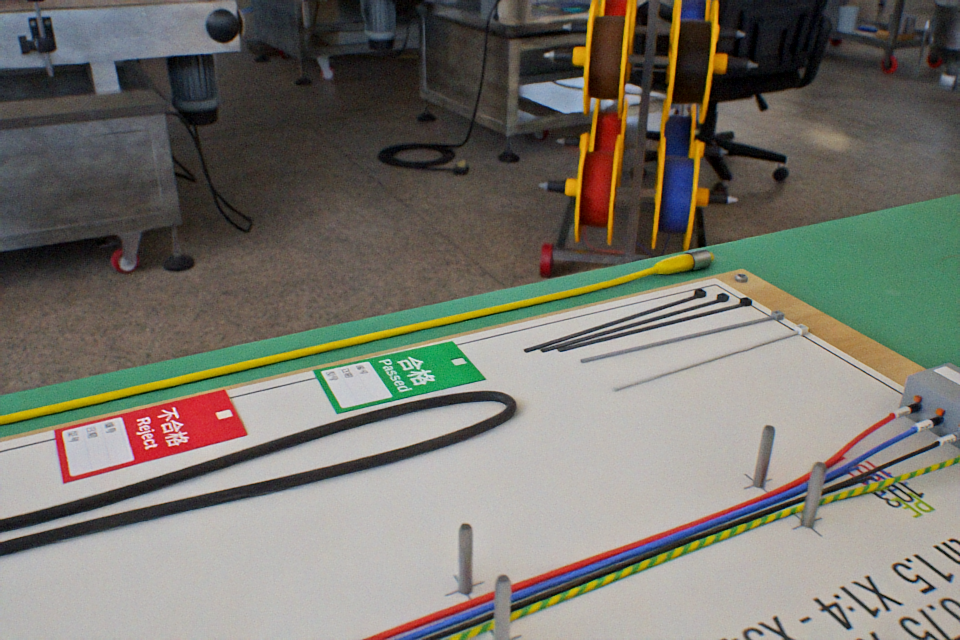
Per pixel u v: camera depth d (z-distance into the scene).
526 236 2.870
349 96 4.496
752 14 2.923
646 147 2.818
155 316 2.348
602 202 2.364
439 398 0.493
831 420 0.488
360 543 0.397
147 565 0.383
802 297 0.665
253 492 0.423
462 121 4.099
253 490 0.423
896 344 0.602
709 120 3.345
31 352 2.173
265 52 5.338
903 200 3.214
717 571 0.384
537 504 0.422
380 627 0.354
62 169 2.364
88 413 0.517
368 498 0.425
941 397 0.469
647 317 0.595
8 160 2.296
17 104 2.265
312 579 0.377
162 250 2.736
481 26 3.473
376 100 4.429
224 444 0.462
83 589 0.370
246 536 0.400
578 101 4.457
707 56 2.158
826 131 4.018
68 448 0.456
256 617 0.358
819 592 0.373
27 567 0.381
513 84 3.432
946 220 0.811
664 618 0.360
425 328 0.612
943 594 0.373
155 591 0.370
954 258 0.733
